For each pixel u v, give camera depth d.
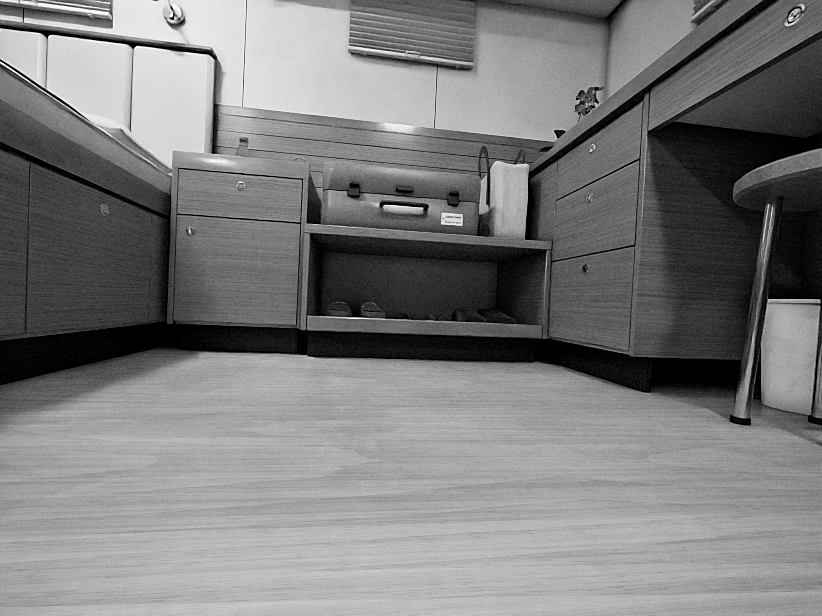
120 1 1.567
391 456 0.487
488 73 1.785
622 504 0.393
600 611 0.251
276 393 0.775
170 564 0.276
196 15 1.607
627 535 0.339
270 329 1.324
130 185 1.039
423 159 1.753
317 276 1.513
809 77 0.714
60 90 1.494
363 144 1.715
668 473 0.476
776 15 0.638
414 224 1.322
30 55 1.477
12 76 0.723
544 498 0.398
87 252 0.887
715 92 0.744
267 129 1.657
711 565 0.303
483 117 1.787
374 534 0.323
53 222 0.785
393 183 1.309
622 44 1.759
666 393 0.959
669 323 0.940
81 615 0.229
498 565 0.291
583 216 1.164
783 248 0.979
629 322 0.948
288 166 1.270
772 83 0.737
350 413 0.663
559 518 0.361
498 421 0.658
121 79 1.523
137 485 0.385
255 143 1.652
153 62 1.537
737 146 0.954
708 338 0.956
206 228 1.241
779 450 0.579
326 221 1.285
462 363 1.293
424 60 1.721
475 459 0.490
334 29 1.685
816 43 0.626
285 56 1.660
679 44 0.818
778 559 0.315
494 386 0.945
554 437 0.589
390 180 1.307
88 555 0.281
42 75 1.494
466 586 0.268
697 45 0.773
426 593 0.260
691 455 0.541
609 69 1.845
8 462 0.421
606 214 1.056
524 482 0.432
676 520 0.367
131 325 1.113
